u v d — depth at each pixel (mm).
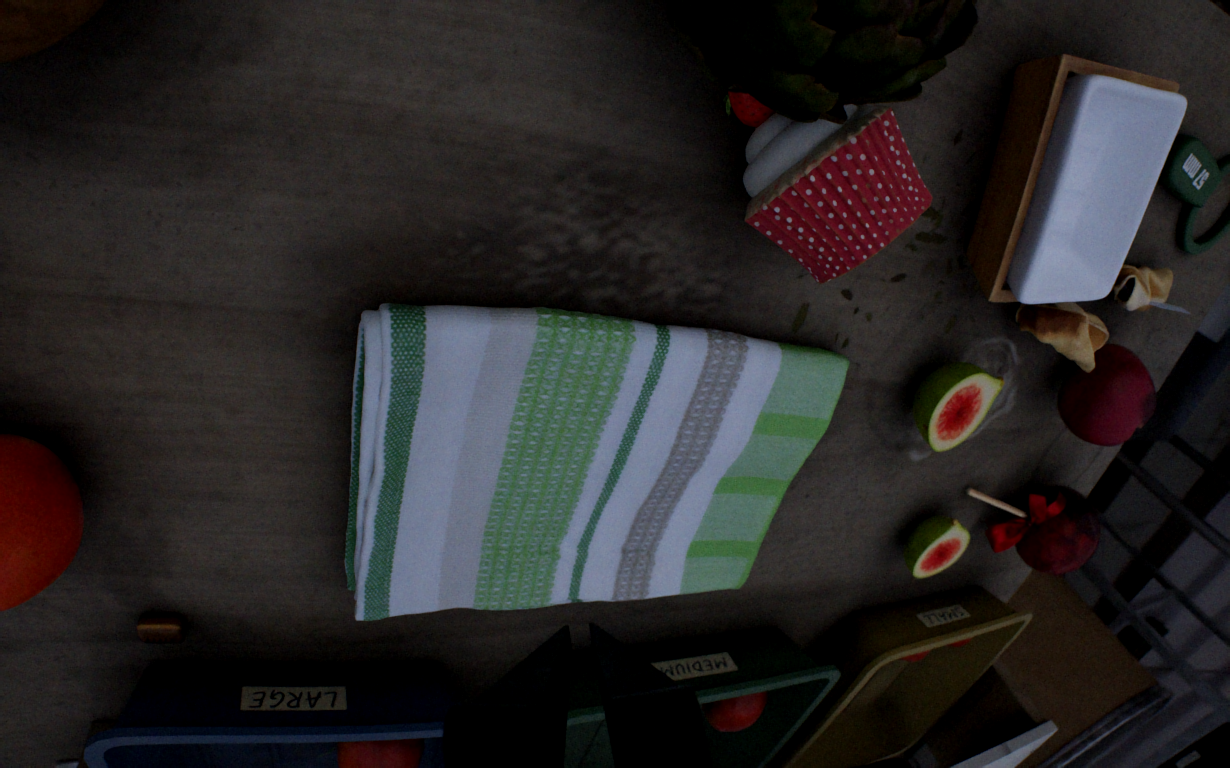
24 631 278
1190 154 325
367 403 240
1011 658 1540
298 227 222
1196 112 326
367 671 359
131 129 181
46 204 183
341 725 318
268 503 284
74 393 223
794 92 169
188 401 243
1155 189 353
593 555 347
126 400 233
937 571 465
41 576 204
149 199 196
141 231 201
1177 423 1953
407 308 239
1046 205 264
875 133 206
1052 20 261
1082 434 398
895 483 428
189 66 178
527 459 294
